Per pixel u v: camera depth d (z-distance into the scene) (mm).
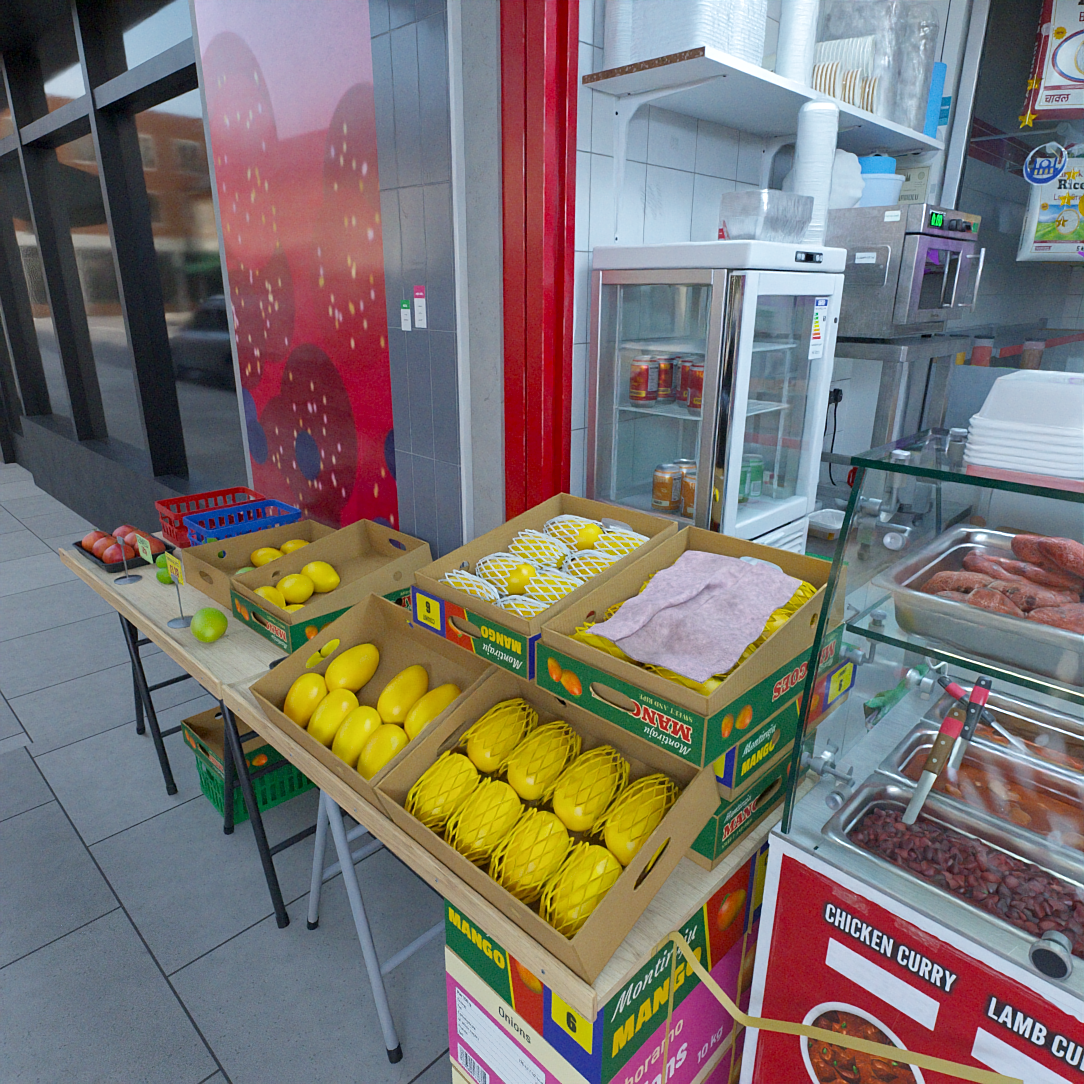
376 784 1132
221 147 2481
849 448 2914
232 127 2401
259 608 1764
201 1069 1521
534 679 1190
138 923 1868
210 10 2334
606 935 900
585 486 1855
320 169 2111
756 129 1962
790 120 1854
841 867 880
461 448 1859
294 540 2246
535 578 1323
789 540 1805
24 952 1784
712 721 954
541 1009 1031
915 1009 851
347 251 2109
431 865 1075
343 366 2259
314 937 1831
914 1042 862
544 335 1634
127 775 2430
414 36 1659
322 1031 1600
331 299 2222
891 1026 879
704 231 1967
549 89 1488
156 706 2828
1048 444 758
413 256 1834
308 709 1368
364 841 2148
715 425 1522
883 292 1879
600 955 901
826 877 895
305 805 2295
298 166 2185
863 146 2185
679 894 1039
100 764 2484
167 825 2206
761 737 1081
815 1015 954
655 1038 1066
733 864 1094
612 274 1611
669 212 1845
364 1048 1565
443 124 1658
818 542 2237
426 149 1715
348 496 2413
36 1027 1605
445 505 1974
